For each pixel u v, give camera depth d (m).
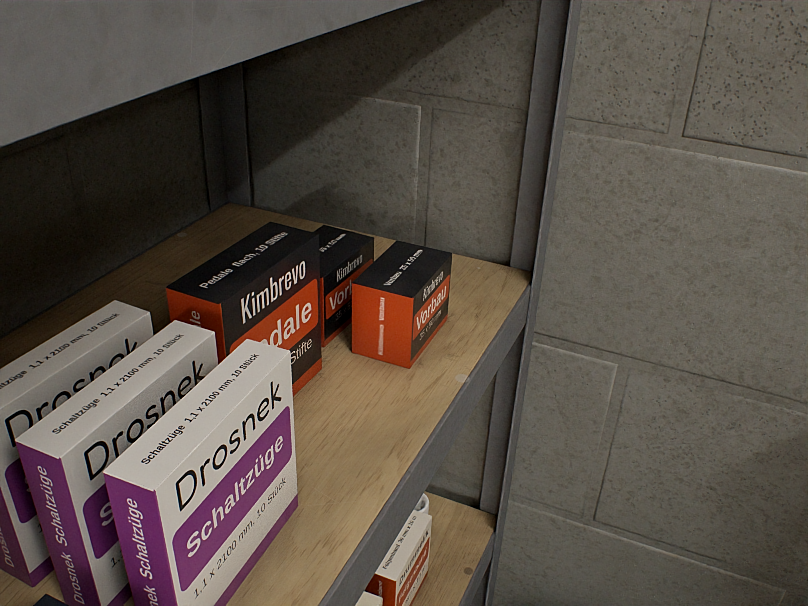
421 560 0.853
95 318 0.459
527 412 0.921
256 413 0.416
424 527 0.834
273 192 0.925
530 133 0.735
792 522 0.838
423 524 0.837
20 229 0.660
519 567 1.050
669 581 0.951
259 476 0.437
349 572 0.462
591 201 0.765
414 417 0.587
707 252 0.740
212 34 0.223
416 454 0.551
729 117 0.675
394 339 0.633
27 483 0.412
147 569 0.374
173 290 0.494
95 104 0.188
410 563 0.808
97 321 0.457
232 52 0.234
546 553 1.017
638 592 0.981
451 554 0.929
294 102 0.855
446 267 0.670
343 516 0.497
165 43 0.206
